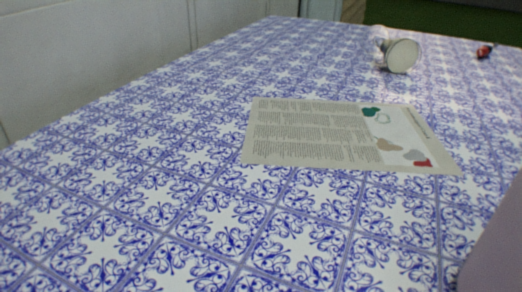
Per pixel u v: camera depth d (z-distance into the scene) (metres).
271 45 0.881
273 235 0.315
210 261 0.289
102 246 0.300
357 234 0.316
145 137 0.468
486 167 0.412
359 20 3.025
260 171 0.402
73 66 0.589
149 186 0.375
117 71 0.696
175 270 0.280
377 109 0.551
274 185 0.380
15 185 0.372
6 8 0.452
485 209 0.345
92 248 0.297
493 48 0.933
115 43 0.670
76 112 0.536
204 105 0.559
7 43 0.465
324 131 0.485
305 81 0.657
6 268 0.273
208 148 0.445
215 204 0.352
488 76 0.715
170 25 0.836
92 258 0.288
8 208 0.338
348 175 0.397
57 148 0.442
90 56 0.619
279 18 1.198
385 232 0.318
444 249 0.299
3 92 0.478
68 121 0.509
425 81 0.673
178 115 0.527
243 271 0.280
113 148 0.443
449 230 0.319
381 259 0.291
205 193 0.367
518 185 0.197
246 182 0.384
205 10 0.956
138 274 0.275
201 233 0.316
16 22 0.469
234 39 0.932
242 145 0.452
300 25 1.101
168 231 0.318
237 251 0.299
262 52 0.824
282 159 0.423
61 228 0.317
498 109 0.565
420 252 0.297
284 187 0.377
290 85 0.638
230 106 0.556
